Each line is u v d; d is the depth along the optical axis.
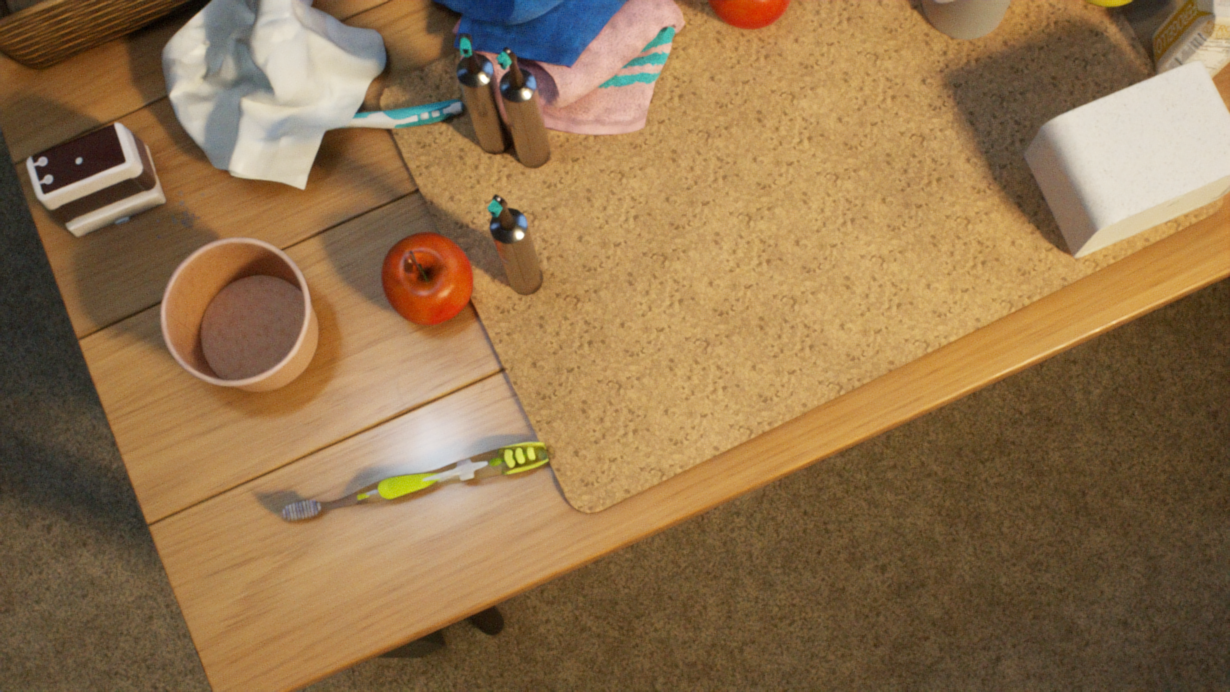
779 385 1.105
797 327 1.113
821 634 1.816
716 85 1.147
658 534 1.843
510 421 1.111
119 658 1.832
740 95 1.145
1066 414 1.856
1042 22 1.150
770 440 1.103
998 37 1.149
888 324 1.111
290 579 1.094
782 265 1.121
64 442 1.882
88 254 1.142
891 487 1.845
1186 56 1.093
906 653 1.810
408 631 1.086
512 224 0.985
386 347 1.123
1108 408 1.855
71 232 1.133
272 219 1.143
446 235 1.132
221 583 1.095
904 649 1.811
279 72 1.098
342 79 1.148
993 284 1.115
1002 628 1.812
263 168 1.107
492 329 1.118
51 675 1.830
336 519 1.101
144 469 1.111
